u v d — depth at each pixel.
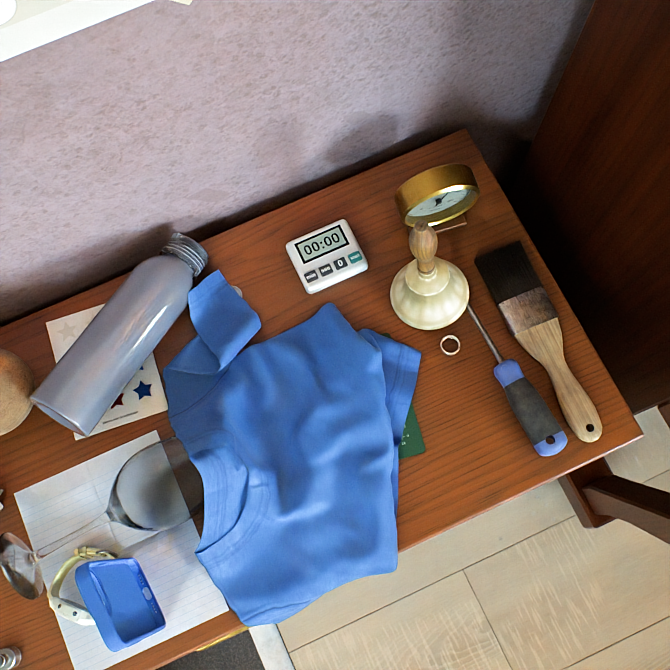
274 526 0.752
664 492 1.154
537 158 0.927
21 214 0.683
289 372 0.793
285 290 0.823
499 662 1.438
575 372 0.790
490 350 0.799
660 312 0.808
